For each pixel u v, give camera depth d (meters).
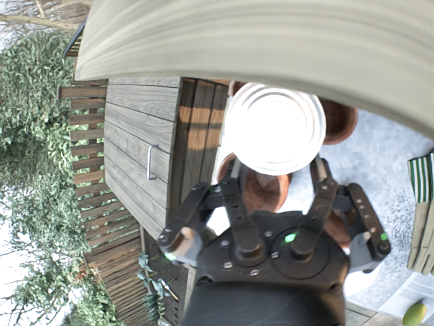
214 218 0.408
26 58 1.295
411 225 0.203
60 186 3.055
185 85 0.681
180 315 1.831
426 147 0.178
